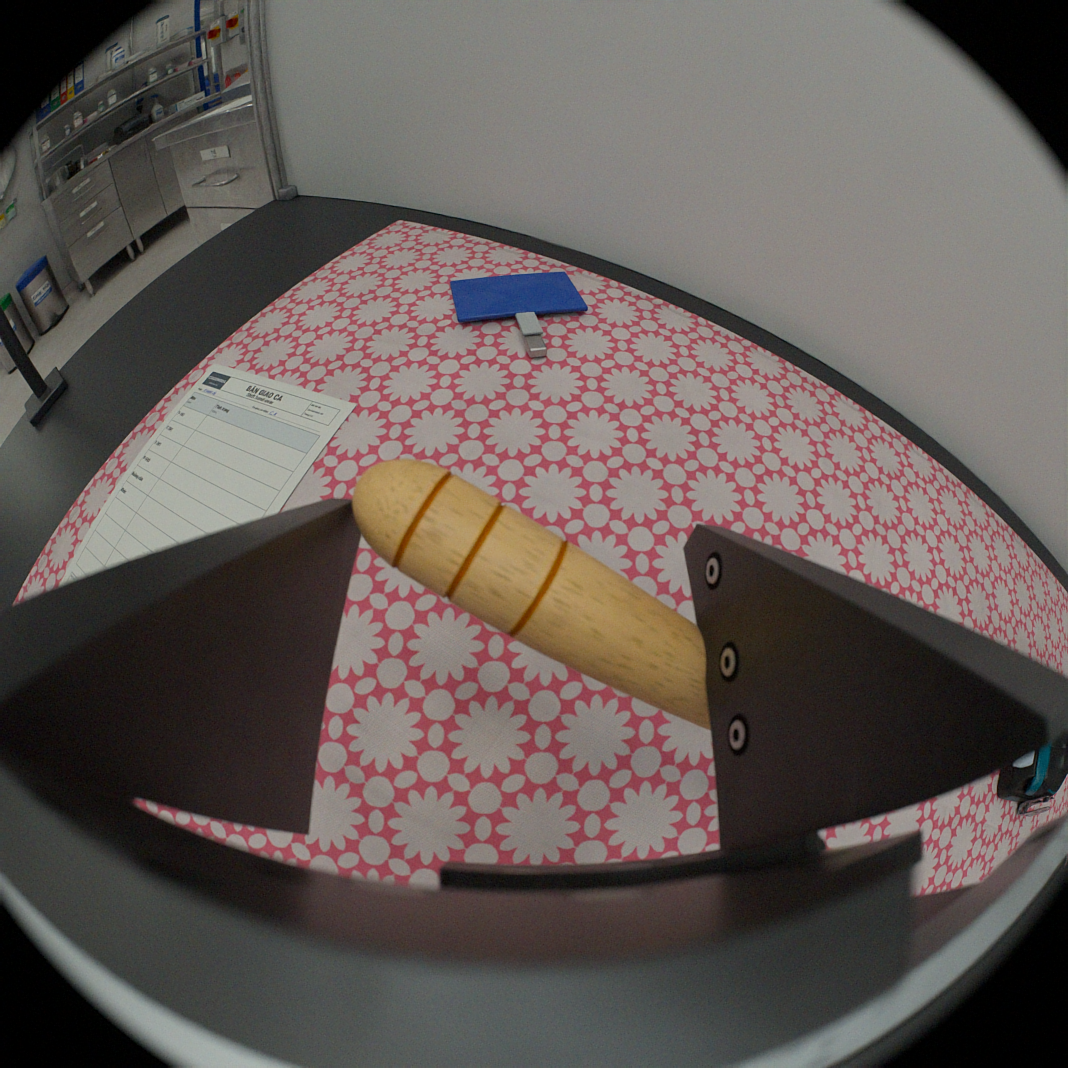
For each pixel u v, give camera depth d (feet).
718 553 0.323
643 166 0.944
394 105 1.049
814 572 0.229
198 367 0.992
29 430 0.906
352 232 1.324
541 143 1.013
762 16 0.421
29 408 0.905
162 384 0.970
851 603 0.177
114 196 4.723
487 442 0.889
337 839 0.547
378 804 0.580
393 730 0.636
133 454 0.855
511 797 0.599
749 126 0.708
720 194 0.903
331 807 0.570
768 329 1.132
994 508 0.911
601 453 0.889
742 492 0.864
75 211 4.034
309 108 1.133
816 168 0.700
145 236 6.994
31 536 0.730
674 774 0.619
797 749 0.197
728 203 0.911
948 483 0.930
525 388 0.962
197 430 0.884
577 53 0.726
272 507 0.798
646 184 0.985
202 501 0.798
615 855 0.559
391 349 1.011
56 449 0.866
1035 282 0.462
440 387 0.955
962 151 0.387
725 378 1.019
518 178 1.144
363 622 0.712
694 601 0.357
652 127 0.837
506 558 0.307
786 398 1.006
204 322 1.095
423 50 0.834
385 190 1.380
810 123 0.612
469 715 0.654
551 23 0.662
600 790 0.607
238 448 0.861
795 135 0.662
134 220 5.596
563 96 0.858
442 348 1.015
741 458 0.904
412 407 0.926
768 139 0.710
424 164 1.225
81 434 0.891
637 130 0.863
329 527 0.290
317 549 0.270
